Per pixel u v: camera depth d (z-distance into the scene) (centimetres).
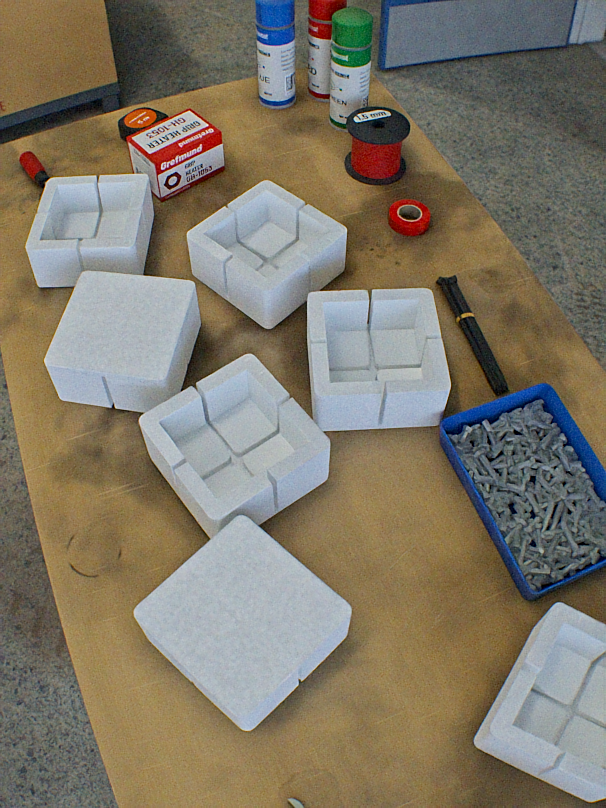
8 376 100.8
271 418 93.3
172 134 116.9
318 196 120.0
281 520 89.1
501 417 94.8
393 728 75.2
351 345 100.9
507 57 302.7
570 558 83.7
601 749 71.0
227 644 73.2
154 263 112.1
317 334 94.5
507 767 72.2
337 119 128.2
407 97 282.5
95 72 261.7
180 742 74.4
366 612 82.7
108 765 72.7
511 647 79.9
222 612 75.0
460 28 286.3
